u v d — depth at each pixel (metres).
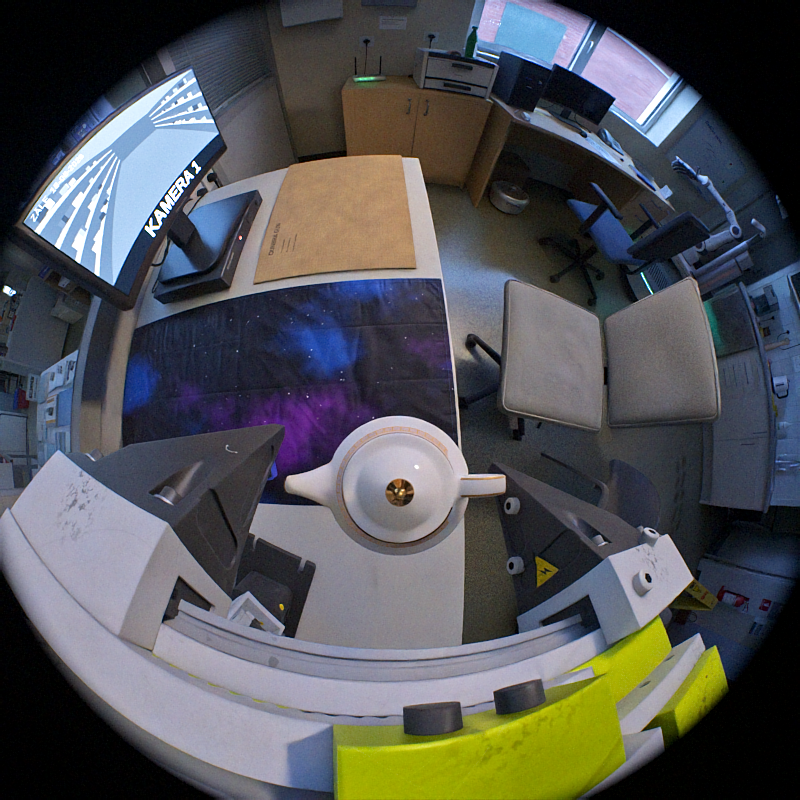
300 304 0.381
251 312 0.375
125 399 0.334
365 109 0.675
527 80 0.386
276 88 0.521
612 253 0.821
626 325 0.615
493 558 1.071
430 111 0.702
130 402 0.335
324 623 0.324
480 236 1.269
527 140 1.007
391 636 0.329
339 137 1.096
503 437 1.140
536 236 1.315
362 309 0.388
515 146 1.128
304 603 0.318
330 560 0.341
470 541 1.075
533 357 0.692
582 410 0.693
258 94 0.424
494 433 1.139
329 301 0.385
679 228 0.394
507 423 1.148
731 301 0.730
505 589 1.053
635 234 0.855
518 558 0.067
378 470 0.074
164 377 0.349
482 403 1.150
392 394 0.375
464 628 1.012
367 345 0.382
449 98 0.603
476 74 0.424
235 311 0.373
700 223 0.320
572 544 0.050
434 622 0.338
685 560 1.153
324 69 0.485
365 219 0.407
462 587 0.349
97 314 0.234
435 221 1.260
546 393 0.683
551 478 1.135
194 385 0.353
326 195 0.410
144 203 0.155
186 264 0.319
